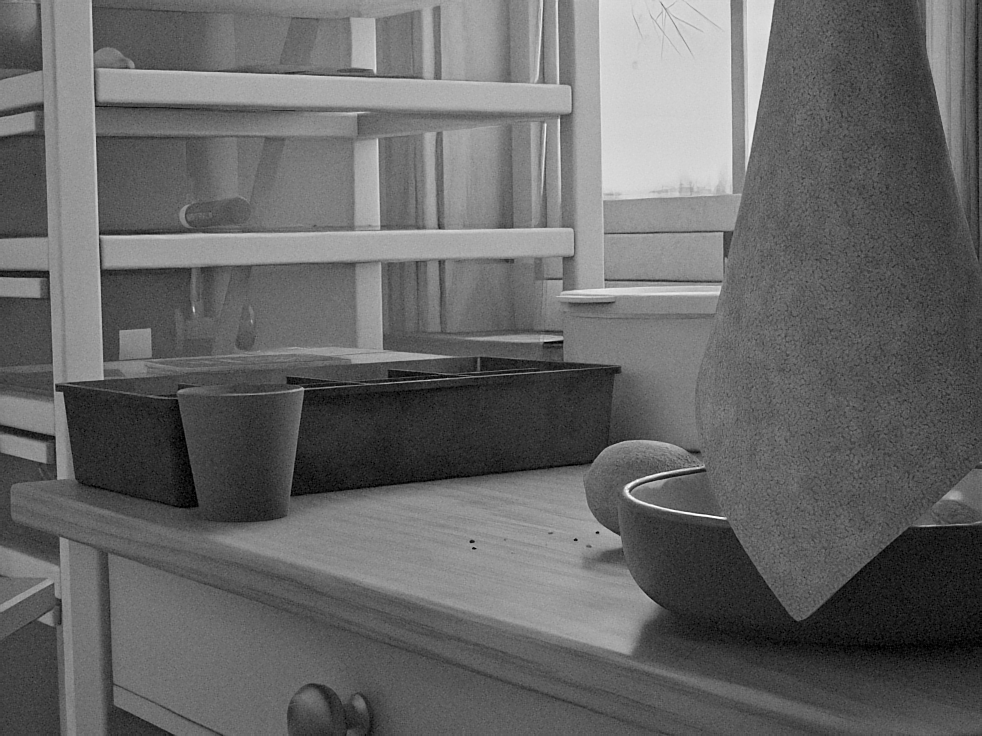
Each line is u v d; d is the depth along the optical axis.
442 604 0.664
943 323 0.522
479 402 1.008
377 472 0.975
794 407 0.530
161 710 0.944
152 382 1.045
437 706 0.717
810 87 0.532
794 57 0.539
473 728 0.697
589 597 0.670
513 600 0.667
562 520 0.852
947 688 0.526
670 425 1.098
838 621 0.555
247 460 0.858
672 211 1.531
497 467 1.021
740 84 1.474
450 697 0.709
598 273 1.297
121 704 0.987
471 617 0.646
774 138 0.542
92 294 1.087
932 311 0.521
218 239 1.131
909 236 0.523
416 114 1.443
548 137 1.666
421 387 0.980
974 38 1.202
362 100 1.183
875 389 0.519
